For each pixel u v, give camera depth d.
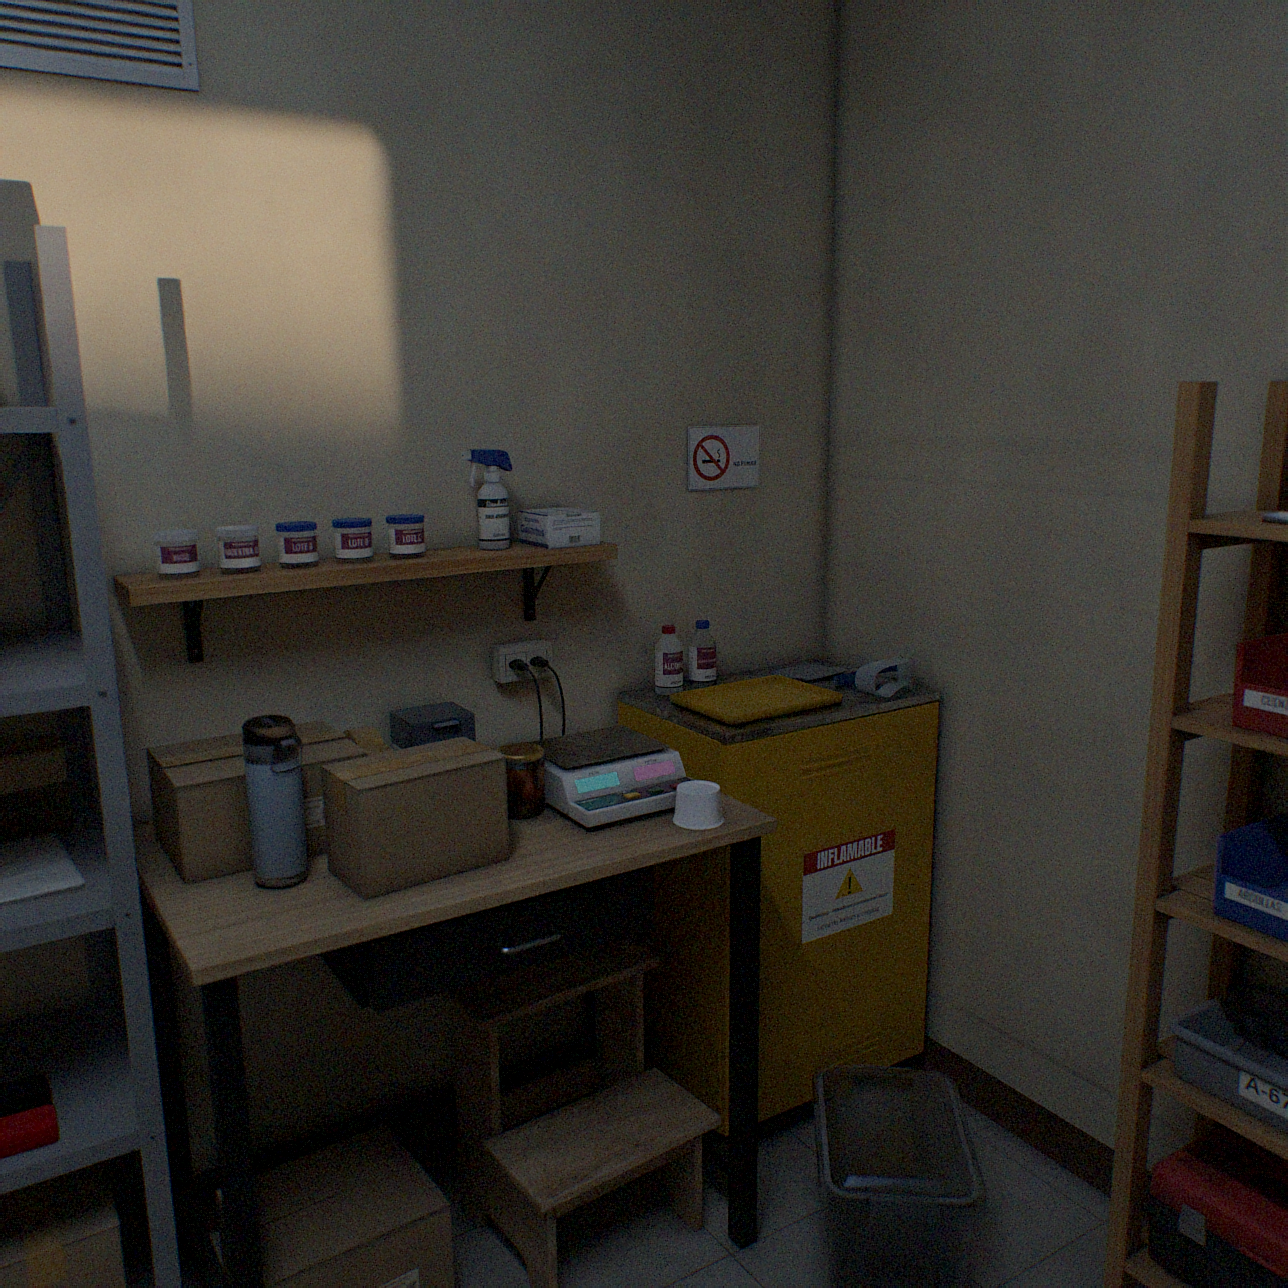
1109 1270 1.995
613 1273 2.137
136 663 1.996
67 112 1.803
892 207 2.492
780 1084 2.459
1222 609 1.973
